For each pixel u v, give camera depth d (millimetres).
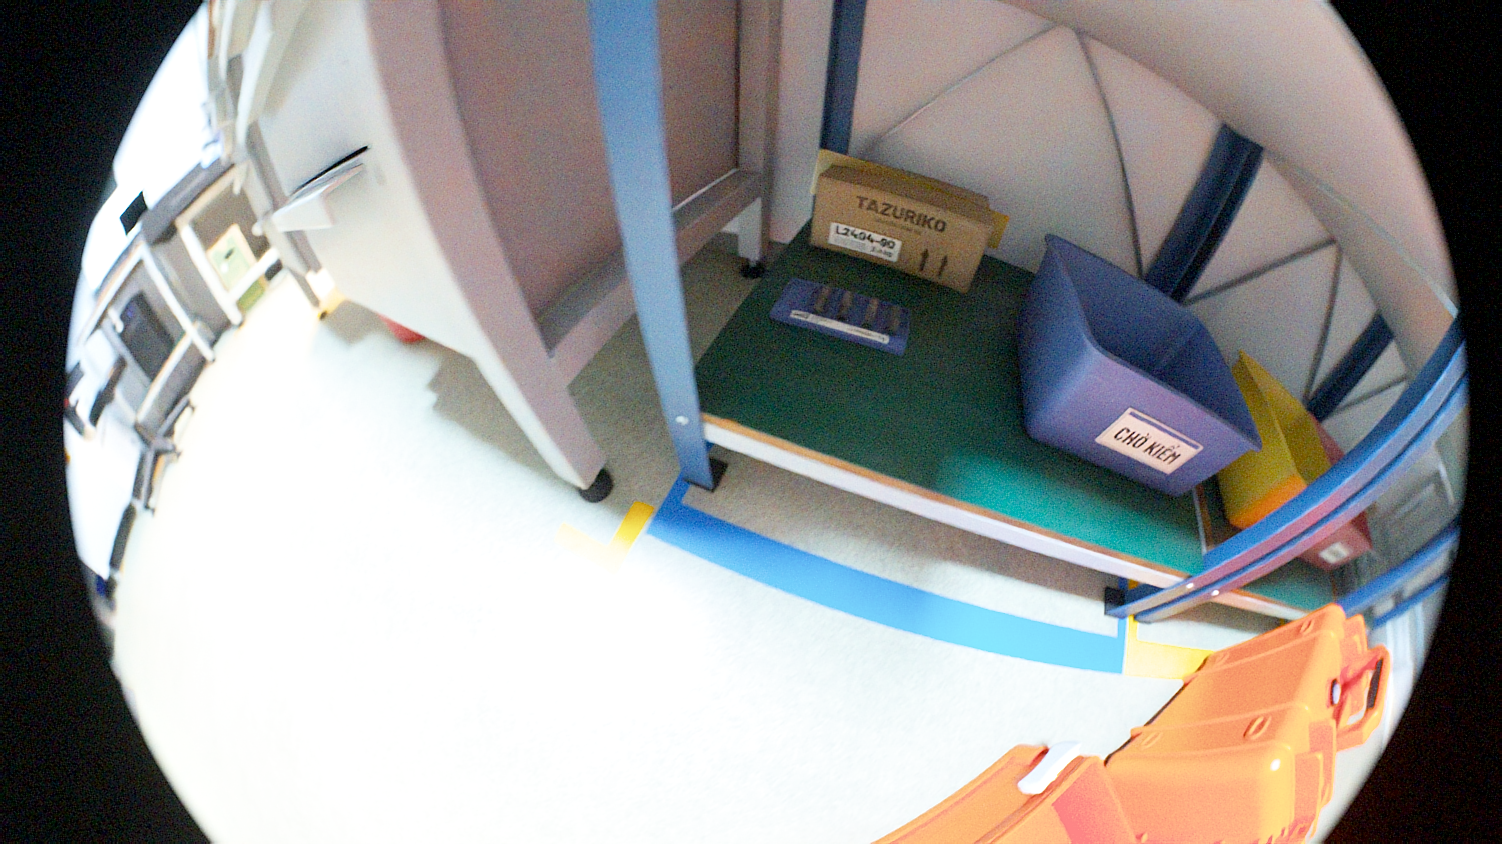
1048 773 169
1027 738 255
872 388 335
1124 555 240
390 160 105
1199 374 267
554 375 278
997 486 280
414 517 369
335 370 520
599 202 300
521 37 143
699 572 369
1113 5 101
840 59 375
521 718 259
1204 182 245
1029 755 217
